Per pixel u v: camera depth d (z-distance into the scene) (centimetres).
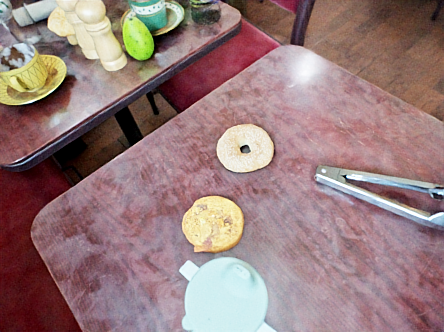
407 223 39.7
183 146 49.5
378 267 37.1
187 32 65.9
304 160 46.1
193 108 53.8
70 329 57.2
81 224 43.7
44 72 57.3
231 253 39.6
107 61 59.5
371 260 37.6
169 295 37.5
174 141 50.2
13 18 75.2
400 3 172.0
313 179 44.3
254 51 97.0
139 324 36.1
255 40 99.8
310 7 90.0
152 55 62.7
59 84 60.4
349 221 40.5
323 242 39.3
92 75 61.0
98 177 47.7
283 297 36.3
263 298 28.7
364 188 42.8
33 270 63.7
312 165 45.5
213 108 53.4
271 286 37.0
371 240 38.9
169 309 36.7
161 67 60.4
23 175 77.2
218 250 39.2
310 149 47.1
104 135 138.7
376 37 158.3
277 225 41.1
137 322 36.2
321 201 42.4
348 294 35.8
